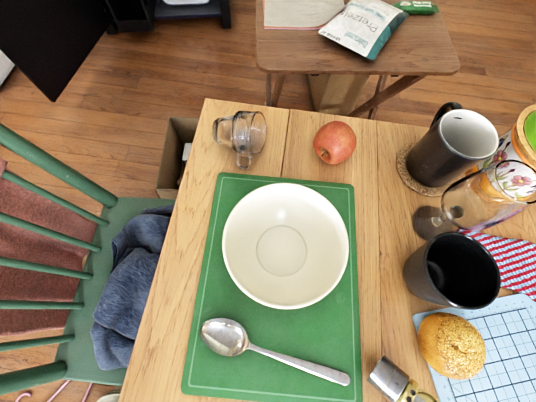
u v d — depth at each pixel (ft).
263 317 1.181
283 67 2.116
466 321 1.133
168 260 1.279
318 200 1.189
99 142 4.292
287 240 1.288
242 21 5.471
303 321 1.180
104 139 4.316
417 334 1.193
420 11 2.369
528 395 1.113
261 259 1.250
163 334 1.161
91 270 2.138
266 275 1.203
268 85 3.184
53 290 2.156
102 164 4.146
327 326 1.176
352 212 1.381
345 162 1.514
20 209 1.746
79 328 1.981
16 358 3.155
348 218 1.368
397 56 2.205
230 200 1.383
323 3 2.415
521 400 1.105
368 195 1.442
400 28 2.334
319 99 4.356
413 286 1.167
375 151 1.548
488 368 1.145
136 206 2.351
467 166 1.217
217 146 1.525
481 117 1.249
